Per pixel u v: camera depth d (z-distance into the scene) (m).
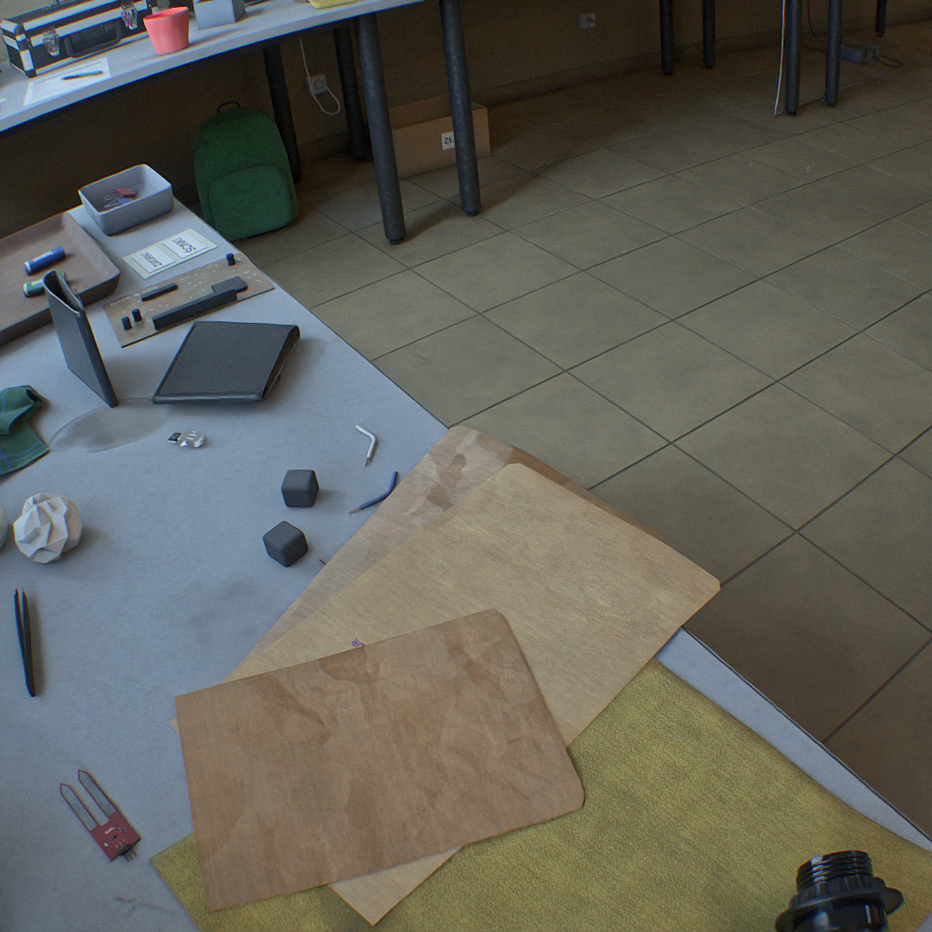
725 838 0.374
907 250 2.331
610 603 0.487
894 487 1.609
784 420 1.791
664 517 1.612
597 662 0.458
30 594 0.532
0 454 0.635
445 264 2.422
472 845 0.387
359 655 0.474
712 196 2.652
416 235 2.580
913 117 3.253
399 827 0.393
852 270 2.252
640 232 2.484
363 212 2.748
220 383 0.661
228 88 2.824
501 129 3.246
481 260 2.421
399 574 0.517
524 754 0.419
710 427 1.795
